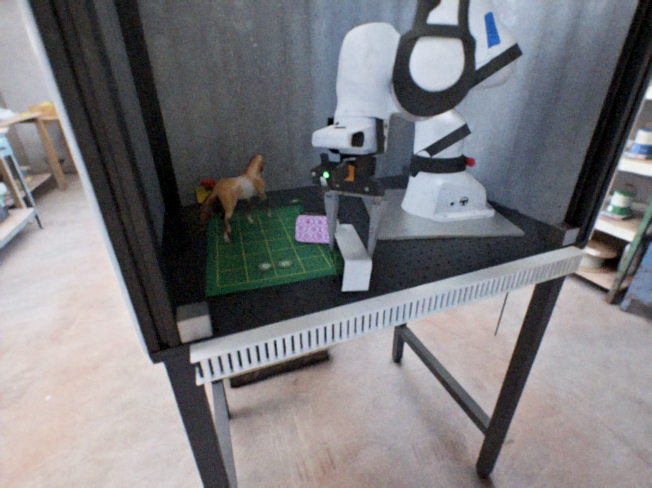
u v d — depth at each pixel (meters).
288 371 1.516
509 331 1.743
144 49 0.734
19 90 4.085
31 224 3.041
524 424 1.281
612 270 2.083
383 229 0.738
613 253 2.034
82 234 2.841
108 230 0.348
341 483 1.100
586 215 0.666
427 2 0.386
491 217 0.796
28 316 1.874
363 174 0.523
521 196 0.838
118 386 1.447
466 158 0.775
